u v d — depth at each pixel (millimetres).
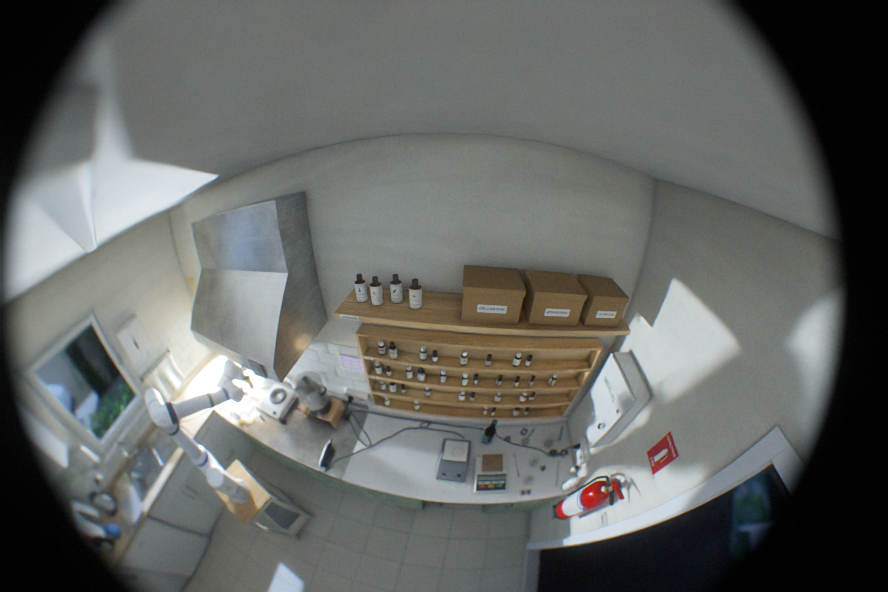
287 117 296
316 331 1088
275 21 52
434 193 829
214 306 893
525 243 850
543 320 768
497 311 784
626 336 848
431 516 1333
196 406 680
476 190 797
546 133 491
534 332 763
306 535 975
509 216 817
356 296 941
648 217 656
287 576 490
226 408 1282
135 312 812
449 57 157
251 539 700
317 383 1276
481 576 694
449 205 841
